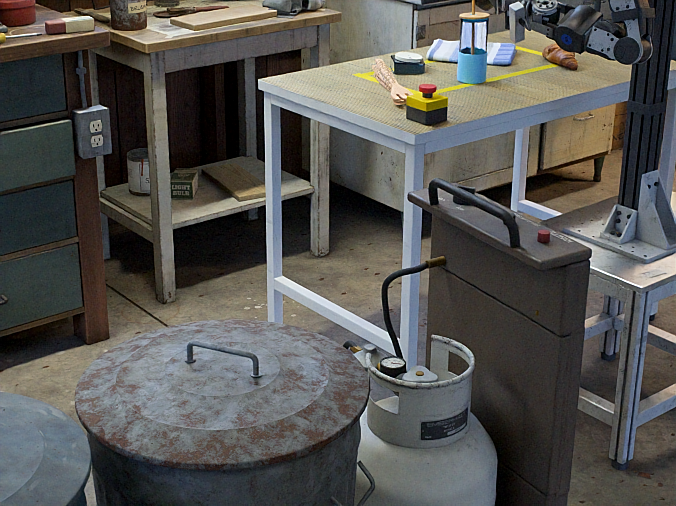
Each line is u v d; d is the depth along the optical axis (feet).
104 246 12.876
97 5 12.612
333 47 13.563
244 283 12.418
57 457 5.734
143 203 12.316
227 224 13.911
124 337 11.288
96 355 10.957
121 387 6.316
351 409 6.206
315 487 6.080
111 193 12.577
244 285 12.373
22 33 9.982
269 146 10.358
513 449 7.626
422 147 8.941
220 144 13.779
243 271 12.695
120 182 13.460
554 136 14.324
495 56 10.776
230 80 13.751
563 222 9.820
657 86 8.997
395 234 13.667
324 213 12.895
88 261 10.847
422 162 8.990
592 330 10.588
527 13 8.647
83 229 10.711
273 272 10.799
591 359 10.953
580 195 14.873
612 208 10.120
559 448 7.326
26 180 10.121
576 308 6.978
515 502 7.724
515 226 6.845
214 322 7.102
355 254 13.132
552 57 10.671
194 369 6.408
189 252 13.151
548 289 7.006
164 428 5.958
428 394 7.111
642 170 9.207
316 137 12.542
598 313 11.813
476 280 7.602
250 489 5.891
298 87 9.965
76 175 10.497
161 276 11.830
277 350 6.657
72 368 10.729
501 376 7.579
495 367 7.615
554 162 14.475
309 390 6.290
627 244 9.317
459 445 7.312
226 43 11.458
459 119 9.164
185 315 11.724
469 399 7.358
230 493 5.879
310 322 11.603
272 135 10.306
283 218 14.096
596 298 12.145
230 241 13.444
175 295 11.992
